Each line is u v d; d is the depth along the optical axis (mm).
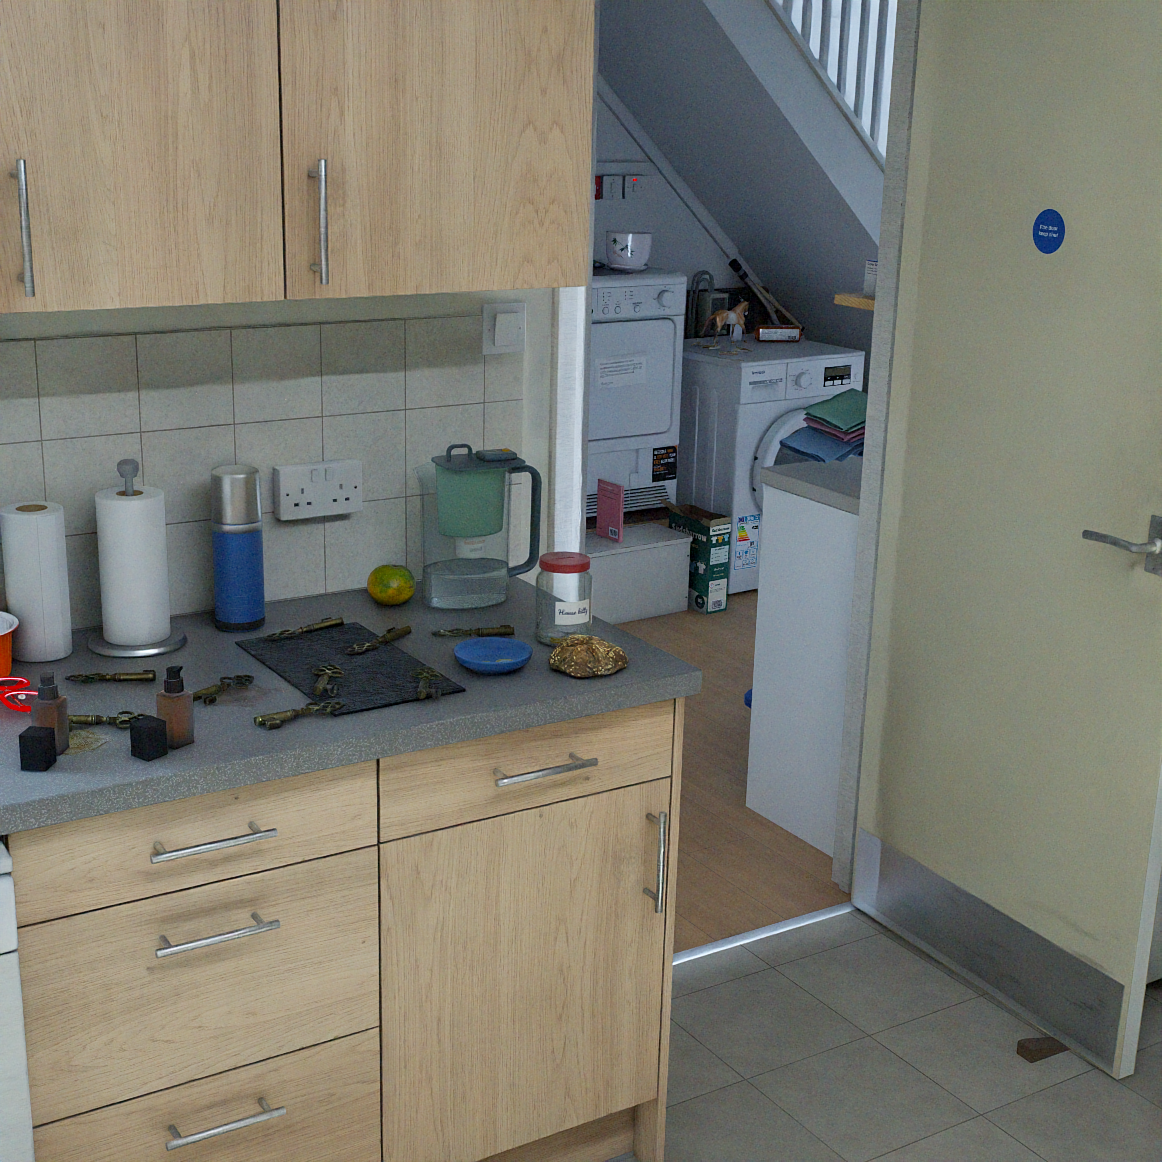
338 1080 2397
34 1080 2142
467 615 2740
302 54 2250
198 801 2164
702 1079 3073
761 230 6332
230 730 2232
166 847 2157
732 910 3710
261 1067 2322
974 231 3141
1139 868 2978
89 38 2099
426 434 2858
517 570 2831
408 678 2431
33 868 2067
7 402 2471
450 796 2374
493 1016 2520
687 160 6237
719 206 6400
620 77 6013
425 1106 2495
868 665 3648
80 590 2604
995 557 3199
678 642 5498
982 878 3344
